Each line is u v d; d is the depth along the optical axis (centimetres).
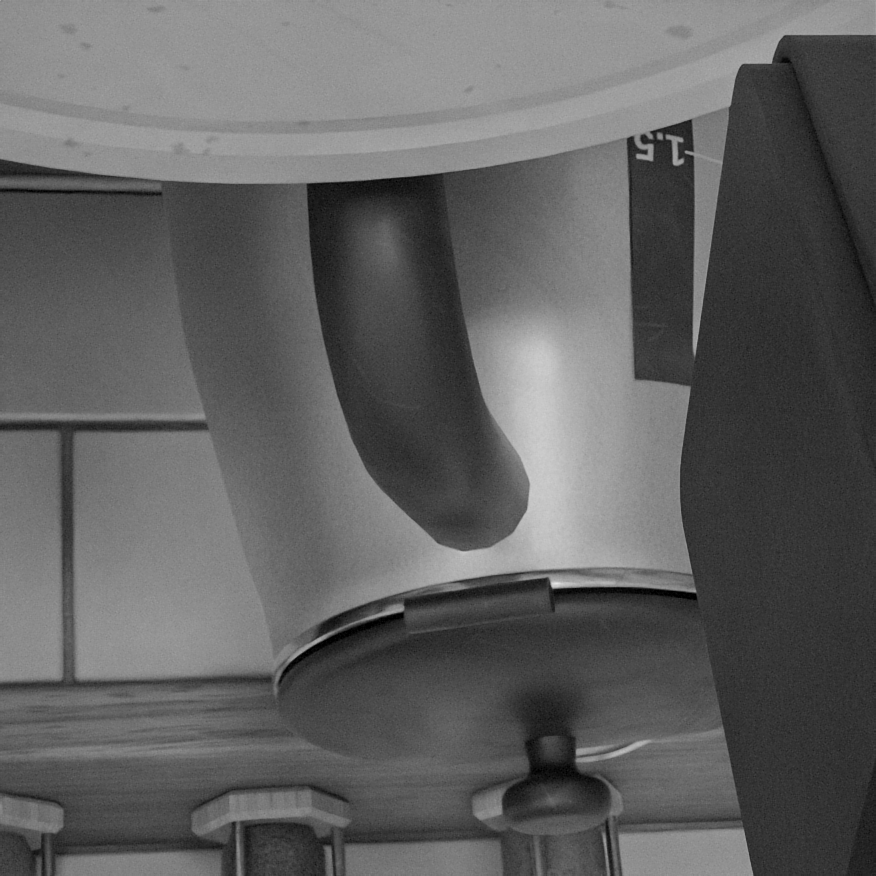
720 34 29.9
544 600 38.0
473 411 34.7
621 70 30.6
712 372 10.5
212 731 55.6
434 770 59.0
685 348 40.7
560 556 39.1
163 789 58.6
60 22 28.4
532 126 31.9
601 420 39.8
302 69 29.9
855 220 8.4
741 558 9.8
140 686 55.8
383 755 45.4
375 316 33.5
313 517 41.2
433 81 30.5
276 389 42.1
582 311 40.2
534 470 39.5
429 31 29.3
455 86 30.7
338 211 33.8
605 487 39.6
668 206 41.2
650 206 41.0
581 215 40.6
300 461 41.5
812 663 8.4
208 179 32.7
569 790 43.0
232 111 30.8
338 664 40.4
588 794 43.1
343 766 57.7
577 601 38.7
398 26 29.1
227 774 57.5
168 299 61.6
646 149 41.3
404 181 33.9
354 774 58.7
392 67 30.1
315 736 44.4
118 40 28.9
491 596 38.2
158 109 30.6
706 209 41.6
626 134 32.4
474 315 40.1
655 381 40.3
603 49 30.1
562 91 31.1
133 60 29.4
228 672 57.3
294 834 59.7
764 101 9.3
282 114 31.0
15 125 30.8
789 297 8.7
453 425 34.4
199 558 58.5
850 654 7.7
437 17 29.0
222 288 43.6
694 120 42.1
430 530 38.0
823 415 8.1
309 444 41.3
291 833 59.6
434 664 39.9
